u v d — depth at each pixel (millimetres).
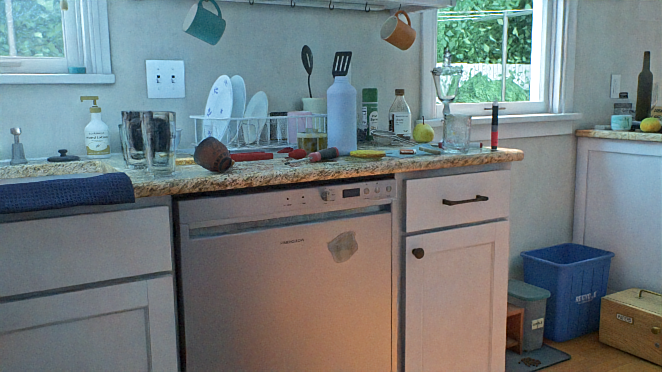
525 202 2832
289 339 1535
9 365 1221
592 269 2697
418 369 1774
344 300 1606
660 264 2663
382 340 1689
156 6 1879
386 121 2373
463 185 1771
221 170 1412
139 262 1320
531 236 2883
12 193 1149
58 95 1772
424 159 1673
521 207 2822
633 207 2748
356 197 1583
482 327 1897
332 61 2218
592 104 2985
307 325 1557
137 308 1334
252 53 2058
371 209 1650
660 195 2635
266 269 1477
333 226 1559
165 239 1343
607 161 2838
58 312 1249
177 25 1919
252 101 1922
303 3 2040
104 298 1292
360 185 1585
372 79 2316
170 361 1385
